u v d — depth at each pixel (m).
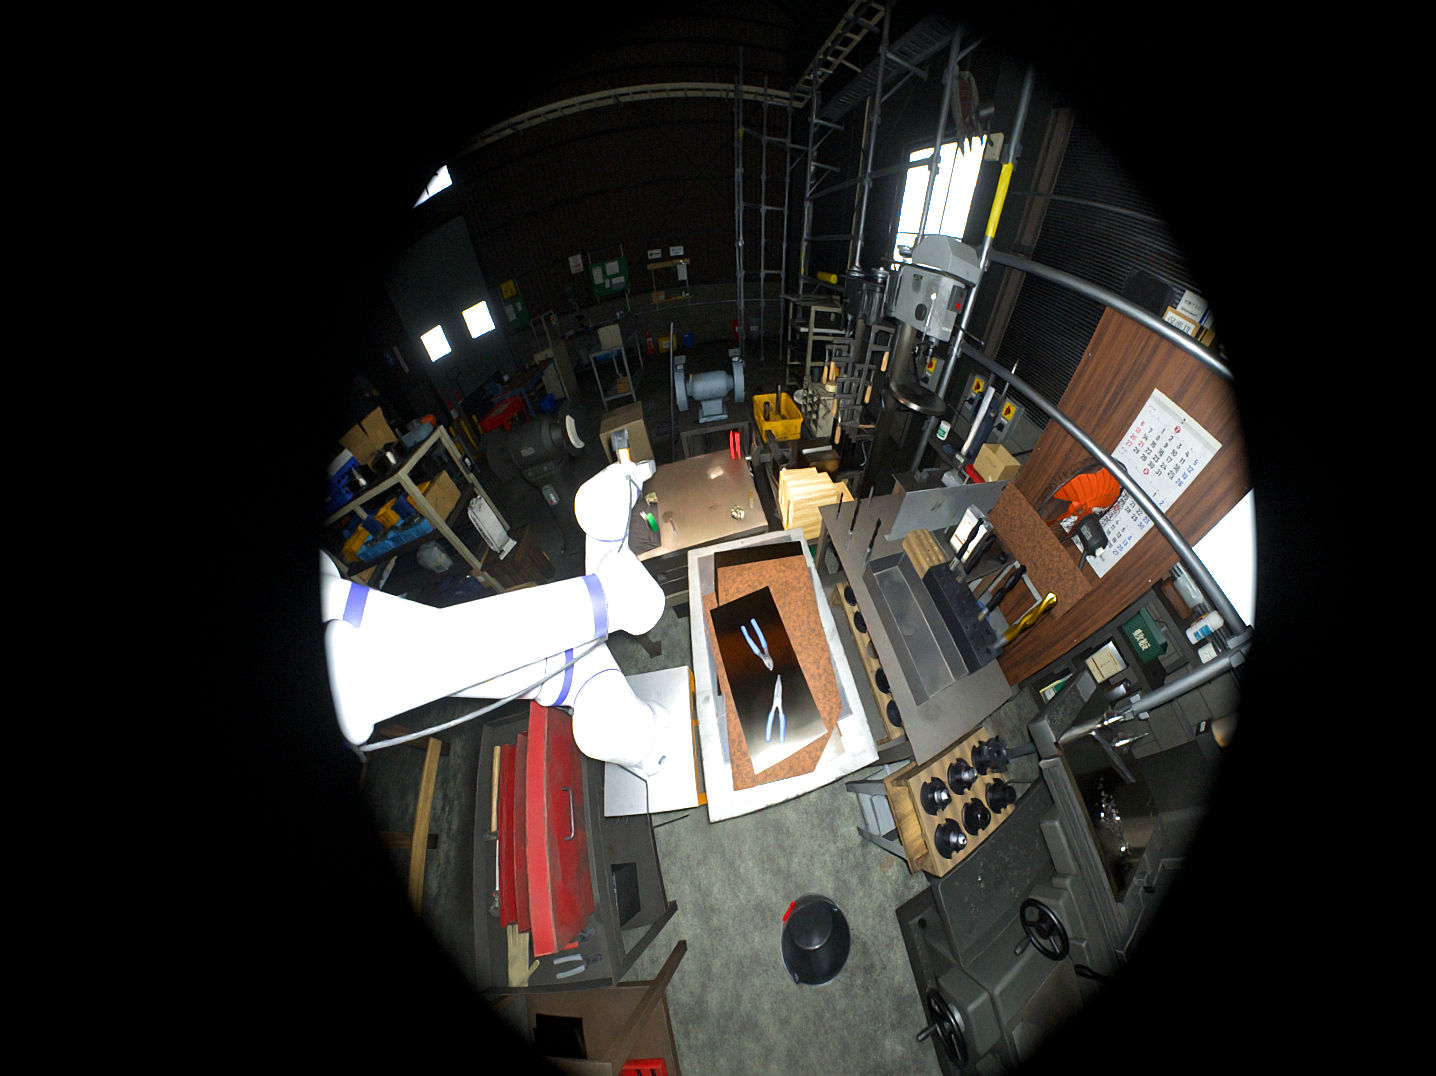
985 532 0.858
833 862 1.095
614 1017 0.427
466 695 0.279
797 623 0.854
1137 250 0.546
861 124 2.095
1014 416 1.653
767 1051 0.563
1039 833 0.743
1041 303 1.227
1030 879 0.646
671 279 4.742
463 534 1.400
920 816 0.614
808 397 1.856
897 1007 0.665
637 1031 0.344
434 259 2.083
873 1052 0.547
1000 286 1.550
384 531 0.901
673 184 3.451
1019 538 1.000
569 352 4.782
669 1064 0.369
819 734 0.669
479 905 0.382
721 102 2.636
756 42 1.964
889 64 0.853
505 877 0.449
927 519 1.007
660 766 0.636
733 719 0.680
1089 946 0.289
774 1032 0.618
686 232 4.140
